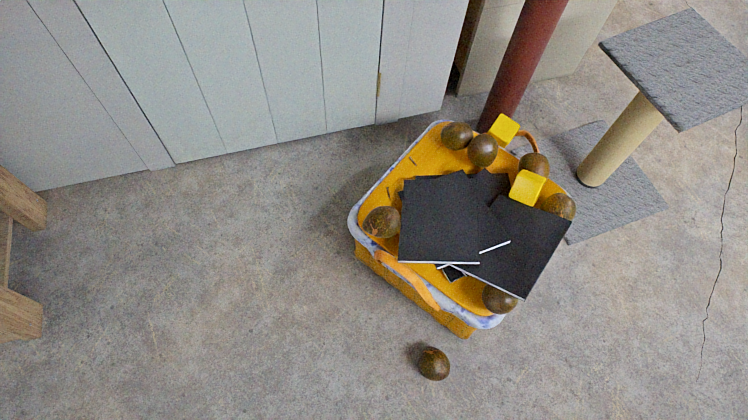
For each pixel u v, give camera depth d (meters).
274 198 1.402
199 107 1.252
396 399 1.153
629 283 1.298
